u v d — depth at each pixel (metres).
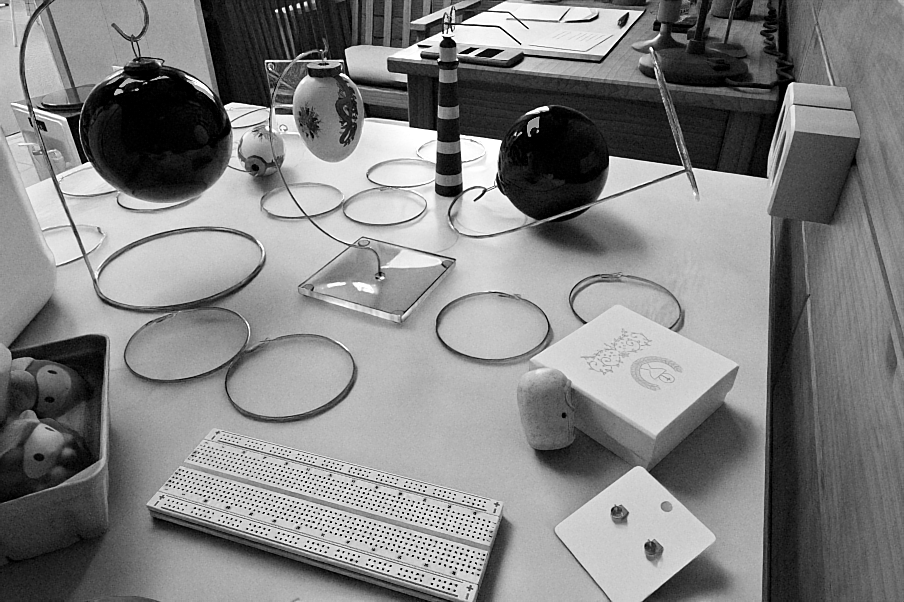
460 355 0.416
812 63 0.744
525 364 0.410
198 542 0.301
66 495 0.269
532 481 0.331
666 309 0.462
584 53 1.016
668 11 1.012
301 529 0.296
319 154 0.432
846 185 0.411
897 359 0.249
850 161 0.410
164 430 0.361
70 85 2.899
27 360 0.322
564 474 0.335
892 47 0.376
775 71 0.925
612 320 0.399
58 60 2.846
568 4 1.404
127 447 0.351
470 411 0.374
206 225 0.574
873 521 0.234
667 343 0.379
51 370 0.326
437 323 0.448
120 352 0.421
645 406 0.334
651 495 0.304
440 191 0.624
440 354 0.419
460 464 0.340
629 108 0.935
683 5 1.266
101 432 0.303
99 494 0.283
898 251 0.278
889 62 0.375
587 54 1.010
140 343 0.429
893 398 0.243
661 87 0.558
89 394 0.338
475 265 0.514
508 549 0.297
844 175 0.416
